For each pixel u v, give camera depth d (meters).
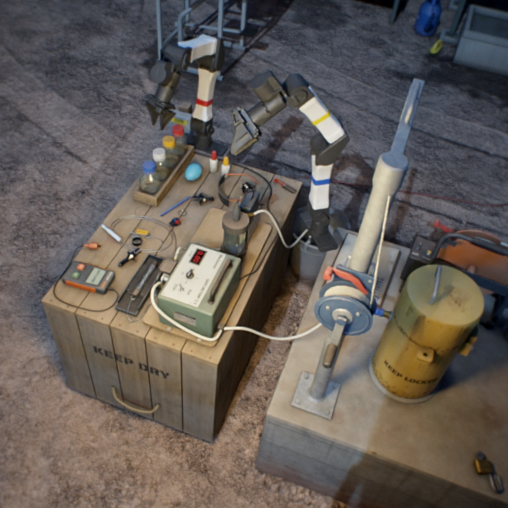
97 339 1.850
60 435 2.131
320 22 4.492
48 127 3.347
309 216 2.130
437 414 1.807
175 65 1.861
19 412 2.177
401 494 1.827
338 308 1.357
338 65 4.075
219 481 2.063
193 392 1.876
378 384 1.853
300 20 4.489
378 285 2.137
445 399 1.845
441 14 4.752
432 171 3.352
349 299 1.321
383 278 2.162
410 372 1.718
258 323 2.297
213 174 2.264
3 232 2.778
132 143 3.309
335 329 1.386
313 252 2.547
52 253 2.712
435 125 3.668
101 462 2.076
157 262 1.905
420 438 1.749
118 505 1.982
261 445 1.935
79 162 3.162
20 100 3.503
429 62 4.205
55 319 1.854
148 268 1.876
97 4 4.406
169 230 2.042
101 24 4.204
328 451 1.794
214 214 2.088
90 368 2.021
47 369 2.306
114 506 1.979
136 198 2.119
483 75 4.139
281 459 1.953
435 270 1.644
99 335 1.826
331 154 1.768
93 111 3.487
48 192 2.987
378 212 1.189
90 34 4.096
